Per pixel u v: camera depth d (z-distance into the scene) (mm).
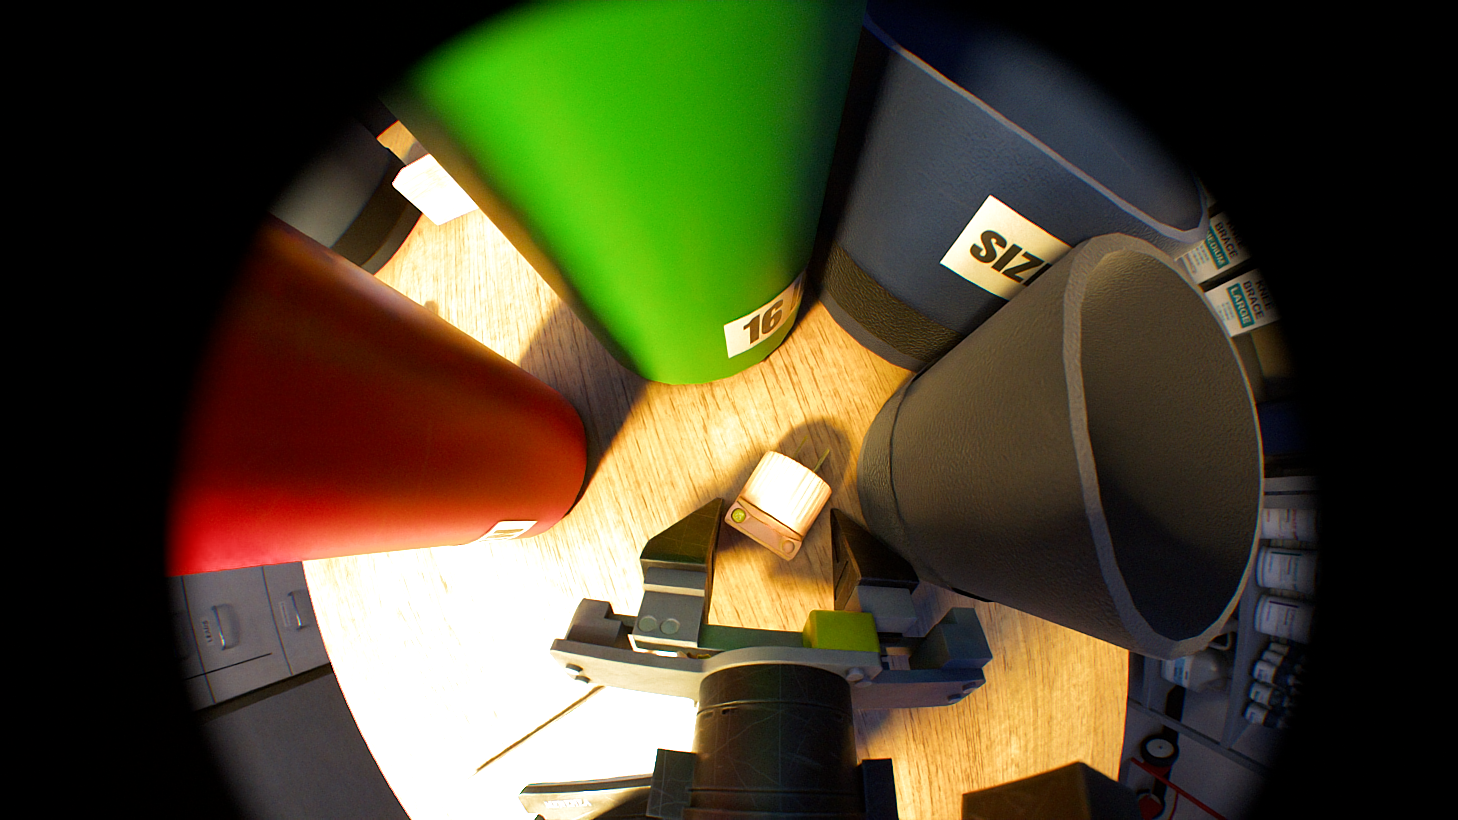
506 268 182
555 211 57
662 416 186
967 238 79
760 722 84
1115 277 54
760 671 95
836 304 165
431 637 198
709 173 54
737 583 190
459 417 87
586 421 187
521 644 196
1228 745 429
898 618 116
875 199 91
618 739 186
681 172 52
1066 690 189
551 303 183
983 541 84
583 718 186
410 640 199
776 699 88
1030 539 64
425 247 181
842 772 78
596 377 185
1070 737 191
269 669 499
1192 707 794
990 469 71
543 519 165
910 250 100
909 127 57
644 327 117
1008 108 82
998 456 67
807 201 80
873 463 150
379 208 138
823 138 58
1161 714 735
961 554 99
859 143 75
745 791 72
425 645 199
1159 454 82
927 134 56
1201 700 749
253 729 356
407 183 126
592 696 185
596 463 188
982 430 72
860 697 115
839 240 125
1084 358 94
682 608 118
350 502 58
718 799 72
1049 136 81
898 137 63
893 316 138
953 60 68
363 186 114
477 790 194
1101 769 193
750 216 73
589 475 189
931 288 111
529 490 138
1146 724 954
